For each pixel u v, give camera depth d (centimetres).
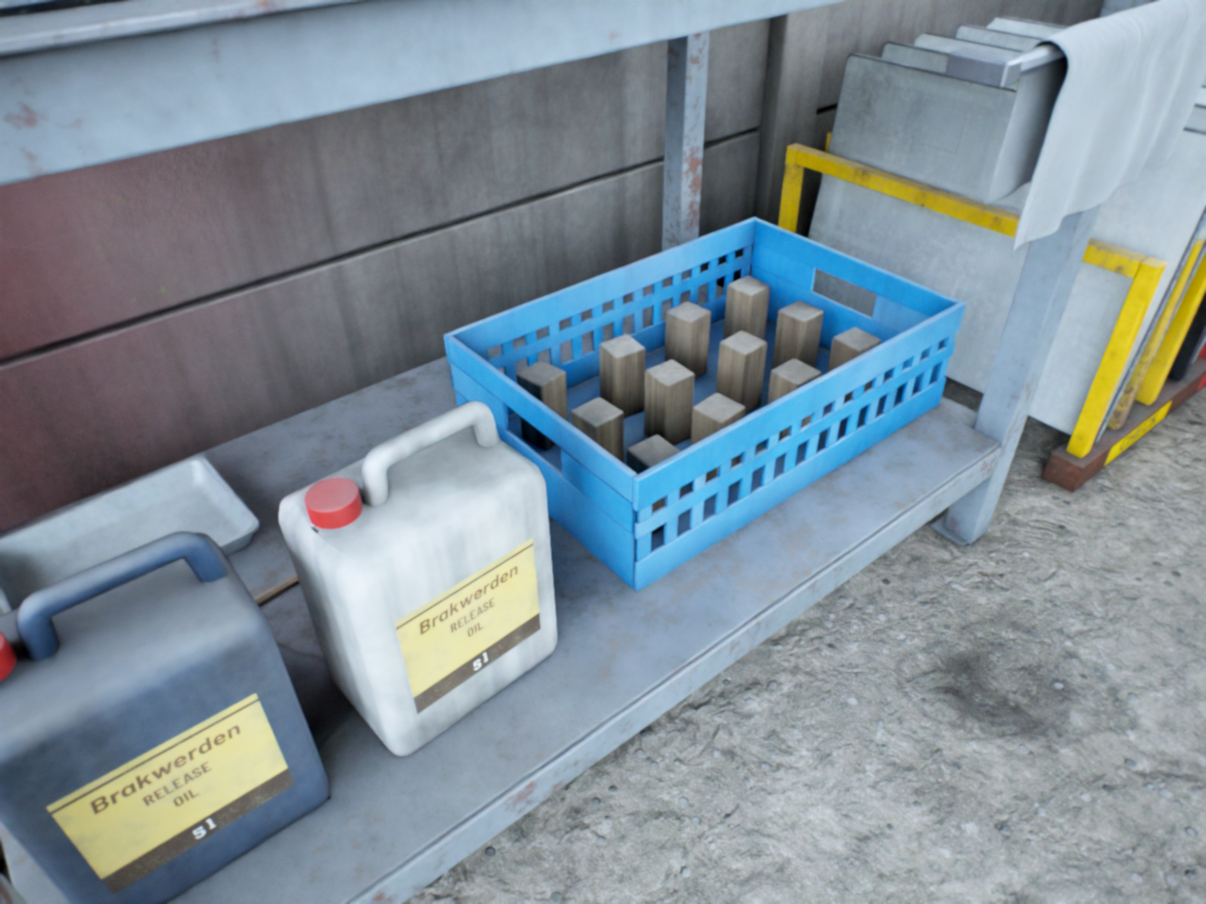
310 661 84.9
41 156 31.2
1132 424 134.8
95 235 104.3
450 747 77.0
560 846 88.1
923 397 112.2
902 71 136.9
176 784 60.7
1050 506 127.5
